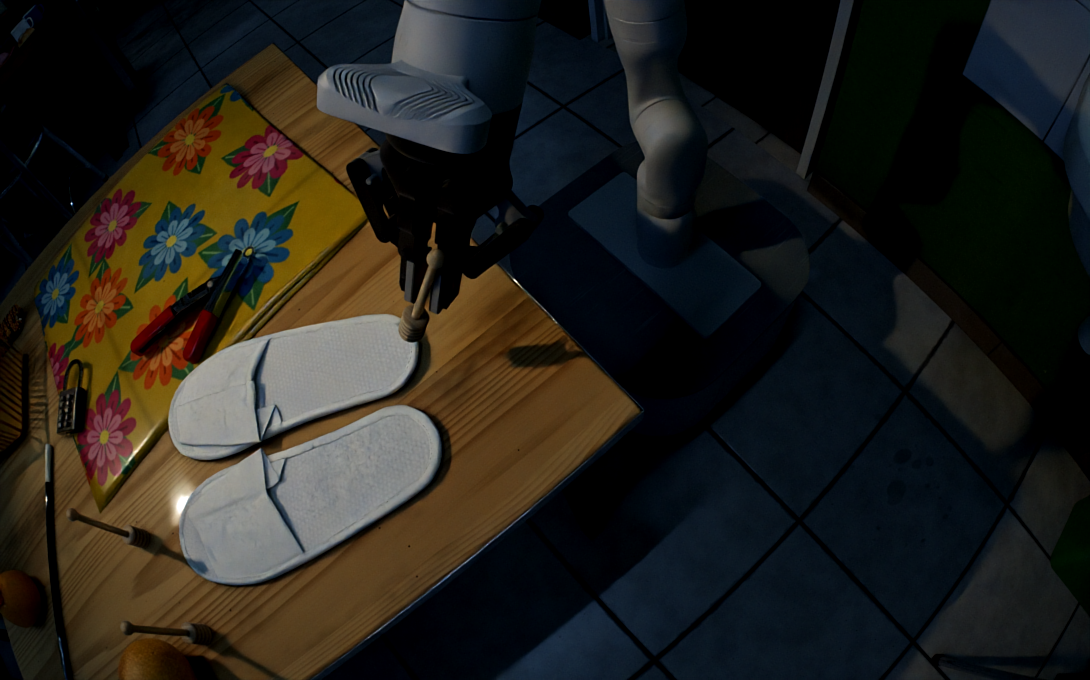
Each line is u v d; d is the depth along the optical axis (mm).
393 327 508
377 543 439
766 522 1106
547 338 497
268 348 515
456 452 465
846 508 1090
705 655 1010
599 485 1184
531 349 495
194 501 460
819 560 1055
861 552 1046
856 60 1004
